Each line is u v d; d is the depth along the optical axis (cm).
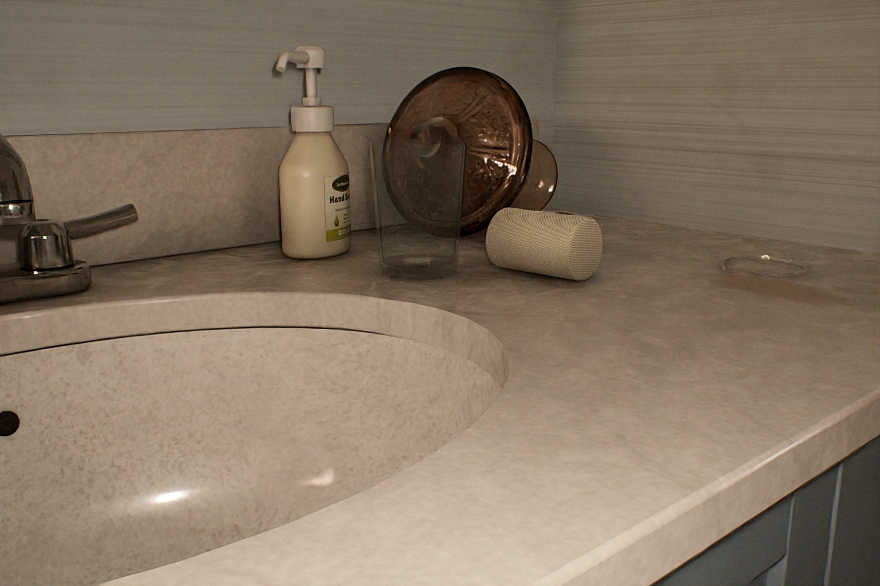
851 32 74.4
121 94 66.2
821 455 35.3
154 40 67.1
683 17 86.1
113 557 53.6
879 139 74.1
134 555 54.0
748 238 77.8
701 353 44.2
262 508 57.2
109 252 65.5
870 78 73.8
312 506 57.0
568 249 58.3
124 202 65.6
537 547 25.5
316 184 66.2
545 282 60.1
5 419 51.5
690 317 51.1
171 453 56.8
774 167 81.5
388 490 29.1
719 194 86.3
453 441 33.1
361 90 81.3
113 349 55.1
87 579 52.0
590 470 30.7
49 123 63.0
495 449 32.4
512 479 29.9
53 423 53.5
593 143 97.0
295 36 75.5
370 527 26.7
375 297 55.8
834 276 62.2
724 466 31.0
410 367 55.1
